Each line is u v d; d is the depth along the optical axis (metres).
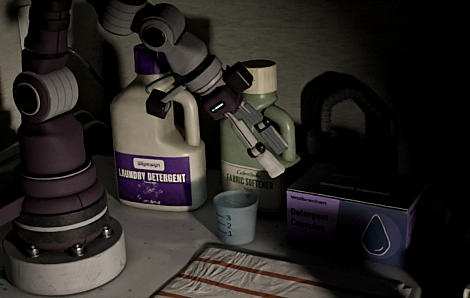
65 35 0.920
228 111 0.791
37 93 0.926
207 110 0.795
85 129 1.394
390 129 1.226
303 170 1.413
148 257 1.051
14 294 0.976
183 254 1.052
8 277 1.005
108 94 1.572
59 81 0.941
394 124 1.234
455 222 1.298
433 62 1.233
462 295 0.895
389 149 1.234
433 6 1.206
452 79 1.227
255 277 0.971
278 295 0.925
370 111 1.248
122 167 1.201
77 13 1.446
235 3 1.375
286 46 1.353
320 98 1.278
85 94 1.497
